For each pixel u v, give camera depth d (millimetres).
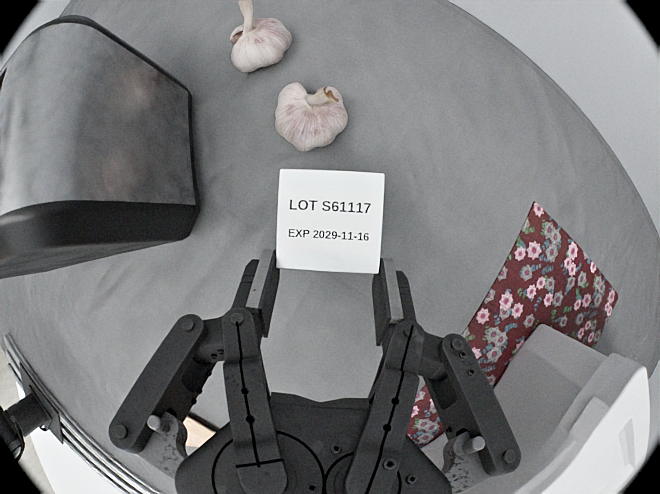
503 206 223
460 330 235
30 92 56
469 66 211
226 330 92
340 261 126
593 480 125
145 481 277
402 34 210
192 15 210
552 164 217
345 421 72
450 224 226
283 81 218
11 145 55
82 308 246
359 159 223
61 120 75
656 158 145
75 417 271
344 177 123
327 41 213
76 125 84
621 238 220
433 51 210
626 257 222
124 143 123
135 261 237
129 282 240
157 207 155
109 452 275
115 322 245
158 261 236
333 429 70
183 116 190
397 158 222
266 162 225
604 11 78
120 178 120
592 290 226
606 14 79
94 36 80
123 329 246
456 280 231
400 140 221
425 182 223
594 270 224
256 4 208
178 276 237
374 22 209
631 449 107
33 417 209
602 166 213
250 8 155
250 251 233
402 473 59
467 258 229
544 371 234
